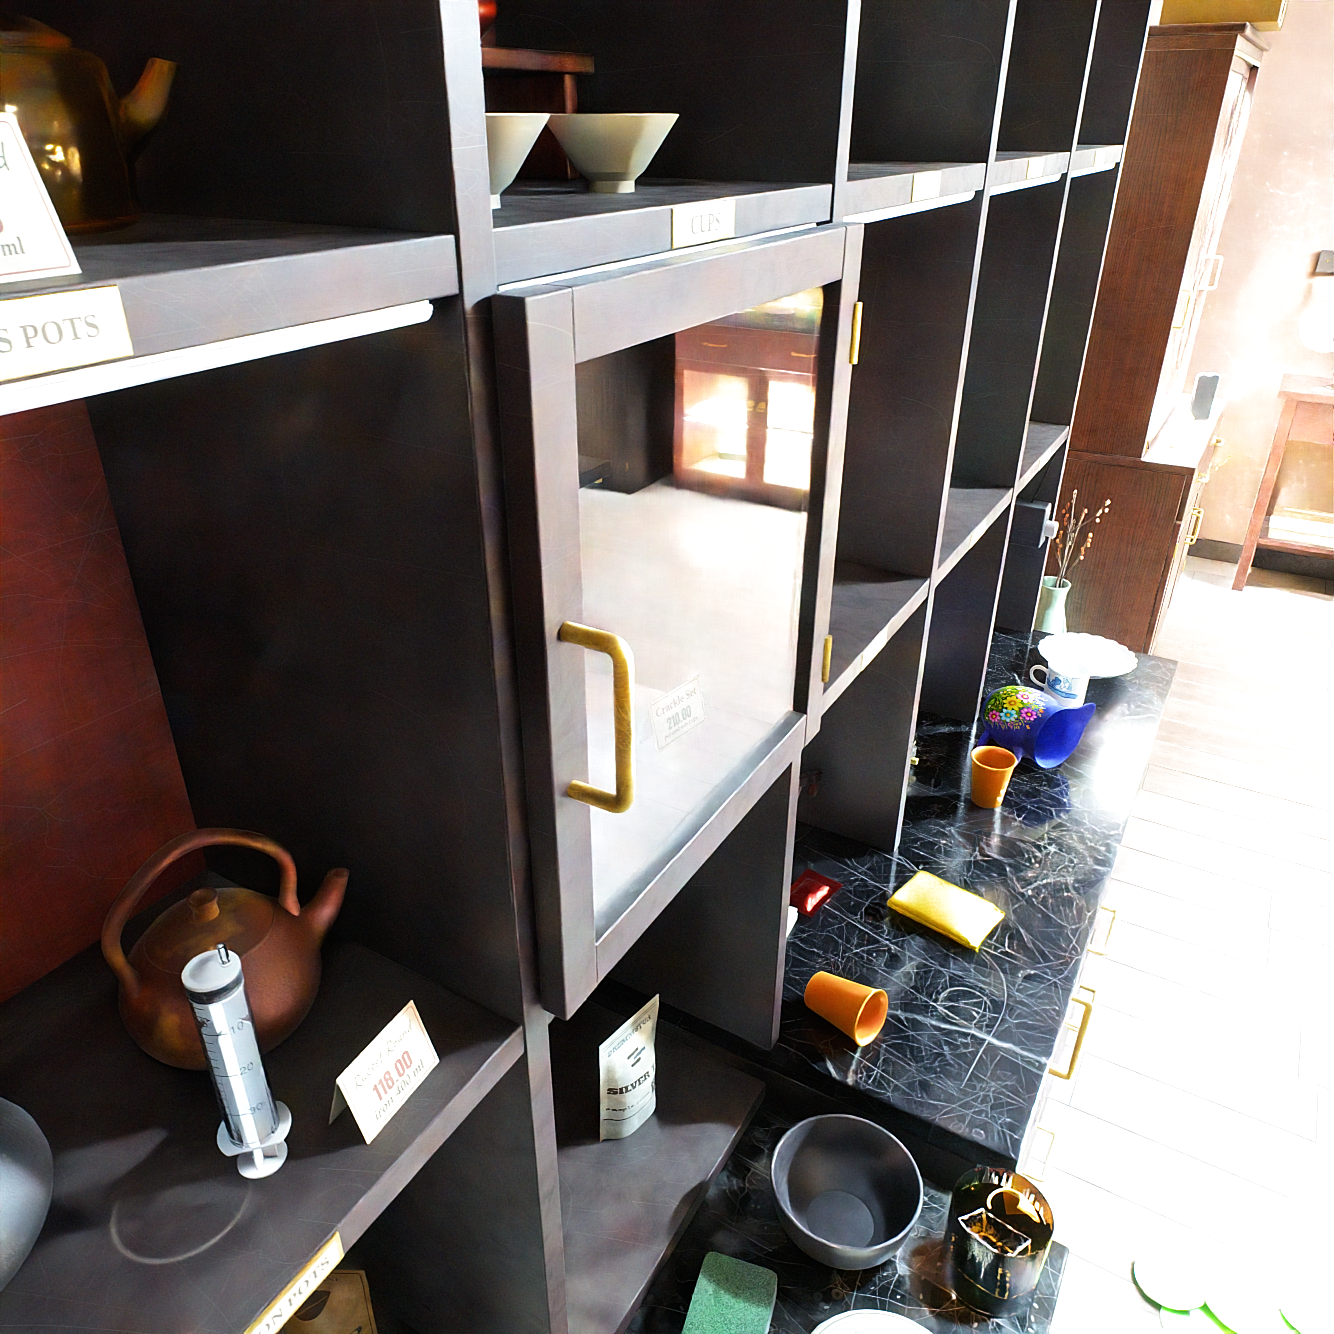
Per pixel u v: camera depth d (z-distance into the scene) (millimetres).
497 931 565
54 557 566
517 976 572
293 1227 481
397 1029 542
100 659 605
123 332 288
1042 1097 1588
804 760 1350
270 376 476
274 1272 463
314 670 553
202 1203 492
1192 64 2590
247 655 579
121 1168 508
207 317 311
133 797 647
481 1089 566
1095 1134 1947
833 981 1078
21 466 539
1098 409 3028
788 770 894
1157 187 2732
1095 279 1614
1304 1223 1791
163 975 527
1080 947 1186
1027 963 1164
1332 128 3683
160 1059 533
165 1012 520
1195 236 2897
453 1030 585
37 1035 582
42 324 269
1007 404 1398
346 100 392
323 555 509
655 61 703
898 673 1226
